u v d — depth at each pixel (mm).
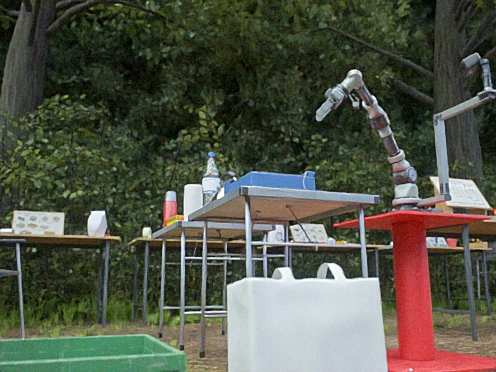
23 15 6315
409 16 11151
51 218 4693
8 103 6070
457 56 7859
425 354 2162
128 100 10160
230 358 1041
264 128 8689
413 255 2245
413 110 11722
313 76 8894
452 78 7788
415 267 2234
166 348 993
